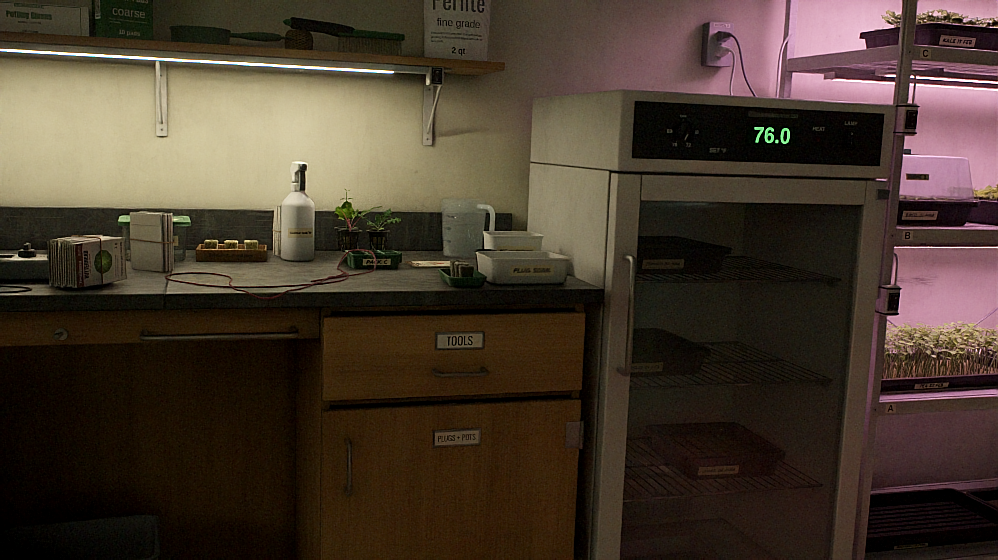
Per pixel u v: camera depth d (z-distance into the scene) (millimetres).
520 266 1936
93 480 2283
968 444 3120
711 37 2600
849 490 2242
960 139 2932
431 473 1930
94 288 1718
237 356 2337
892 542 2471
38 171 2205
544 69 2518
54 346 2213
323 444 1857
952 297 3013
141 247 1949
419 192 2470
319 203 2400
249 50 2074
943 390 2468
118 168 2253
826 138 2079
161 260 1934
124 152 2252
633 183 1967
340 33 2208
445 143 2470
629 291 1953
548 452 1999
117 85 2226
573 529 2043
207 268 2017
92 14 2057
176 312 1780
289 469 2416
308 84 2350
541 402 1977
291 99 2343
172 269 1963
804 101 2051
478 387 1932
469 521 1970
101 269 1728
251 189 2348
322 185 2396
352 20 2357
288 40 2224
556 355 1971
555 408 1988
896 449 3038
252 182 2346
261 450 2389
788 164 2063
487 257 1942
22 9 1986
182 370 2304
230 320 1810
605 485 2053
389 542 1926
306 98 2353
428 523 1944
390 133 2426
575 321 1972
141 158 2264
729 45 2619
